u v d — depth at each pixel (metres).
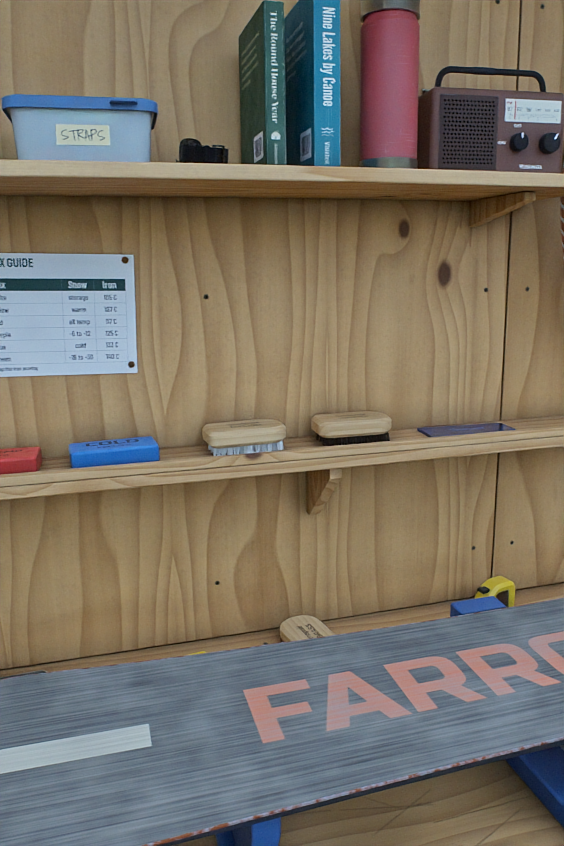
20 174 0.736
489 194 0.999
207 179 0.792
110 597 1.071
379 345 1.106
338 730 0.685
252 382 1.062
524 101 0.964
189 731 0.687
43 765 0.640
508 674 0.774
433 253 1.099
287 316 1.055
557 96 0.974
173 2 0.921
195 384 1.038
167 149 0.959
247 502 1.100
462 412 1.173
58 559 1.037
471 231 1.109
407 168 0.915
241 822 0.573
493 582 1.171
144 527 1.063
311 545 1.147
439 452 1.022
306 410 1.095
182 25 0.930
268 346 1.057
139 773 0.629
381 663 0.801
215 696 0.743
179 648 1.107
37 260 0.941
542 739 0.665
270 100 0.822
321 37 0.818
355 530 1.164
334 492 1.139
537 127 0.977
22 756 0.653
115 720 0.705
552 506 1.266
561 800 0.737
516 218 1.126
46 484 0.876
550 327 1.186
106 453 0.935
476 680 0.764
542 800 0.767
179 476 0.921
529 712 0.707
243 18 0.950
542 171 0.992
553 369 1.205
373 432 1.030
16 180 0.766
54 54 0.896
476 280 1.129
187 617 1.113
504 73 0.980
